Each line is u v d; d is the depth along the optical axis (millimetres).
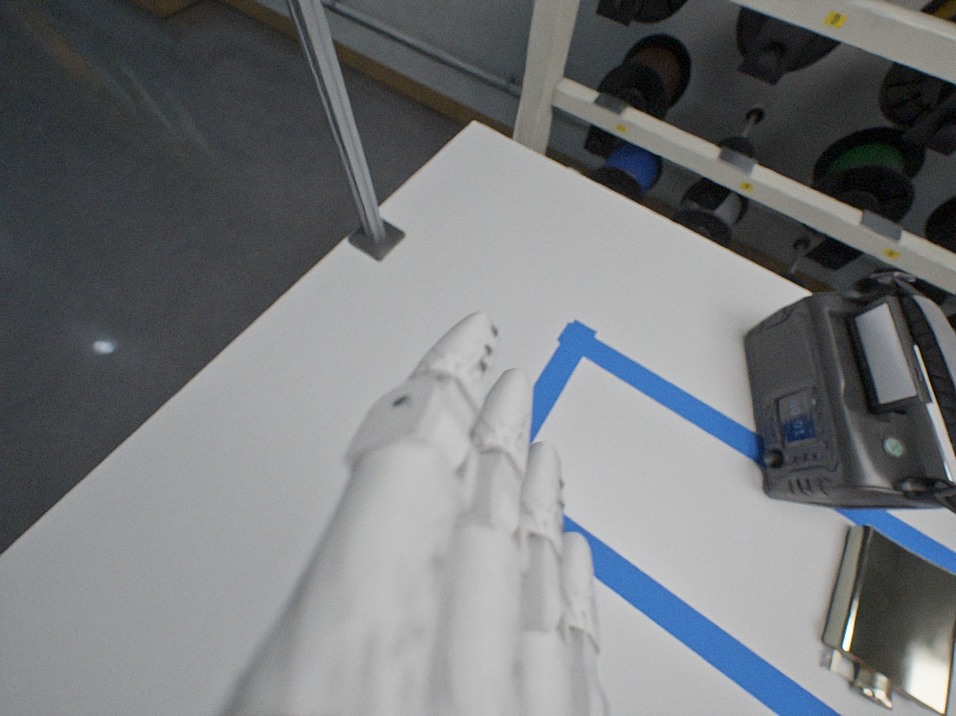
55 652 345
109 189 1511
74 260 1373
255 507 400
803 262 1341
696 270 549
